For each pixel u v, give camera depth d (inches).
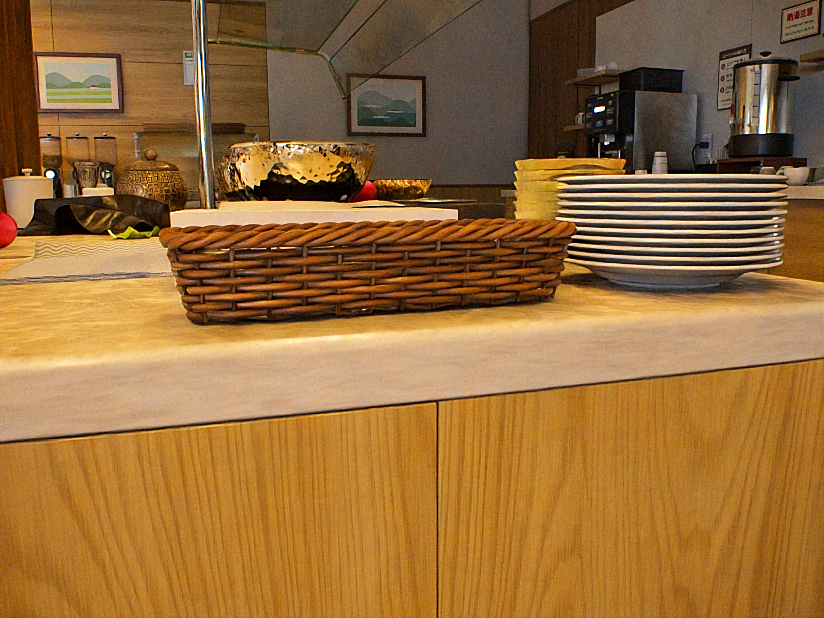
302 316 15.59
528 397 15.32
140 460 12.99
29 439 12.42
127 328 14.98
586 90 182.43
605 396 15.94
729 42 131.21
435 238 15.83
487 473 15.31
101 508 12.90
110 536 13.03
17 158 77.53
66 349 12.92
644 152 137.29
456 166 211.29
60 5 172.13
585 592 16.70
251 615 14.16
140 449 12.95
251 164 37.55
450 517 15.21
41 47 172.38
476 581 15.69
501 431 15.25
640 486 16.68
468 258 16.41
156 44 180.58
